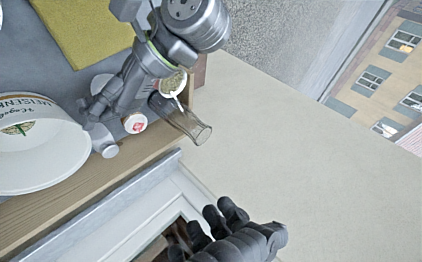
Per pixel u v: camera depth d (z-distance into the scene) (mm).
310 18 3389
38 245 459
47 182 376
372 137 879
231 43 2171
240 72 1133
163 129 632
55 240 480
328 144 823
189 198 681
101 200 541
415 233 608
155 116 643
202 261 68
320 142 826
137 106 288
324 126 895
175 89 473
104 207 548
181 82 474
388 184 719
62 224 494
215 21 211
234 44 2224
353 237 582
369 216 630
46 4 293
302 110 957
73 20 329
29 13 294
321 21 3894
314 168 734
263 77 1121
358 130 900
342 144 831
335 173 728
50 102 359
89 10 337
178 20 206
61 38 331
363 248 564
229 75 1100
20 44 307
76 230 518
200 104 911
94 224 563
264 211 607
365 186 704
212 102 929
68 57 360
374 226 610
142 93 271
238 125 844
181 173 742
